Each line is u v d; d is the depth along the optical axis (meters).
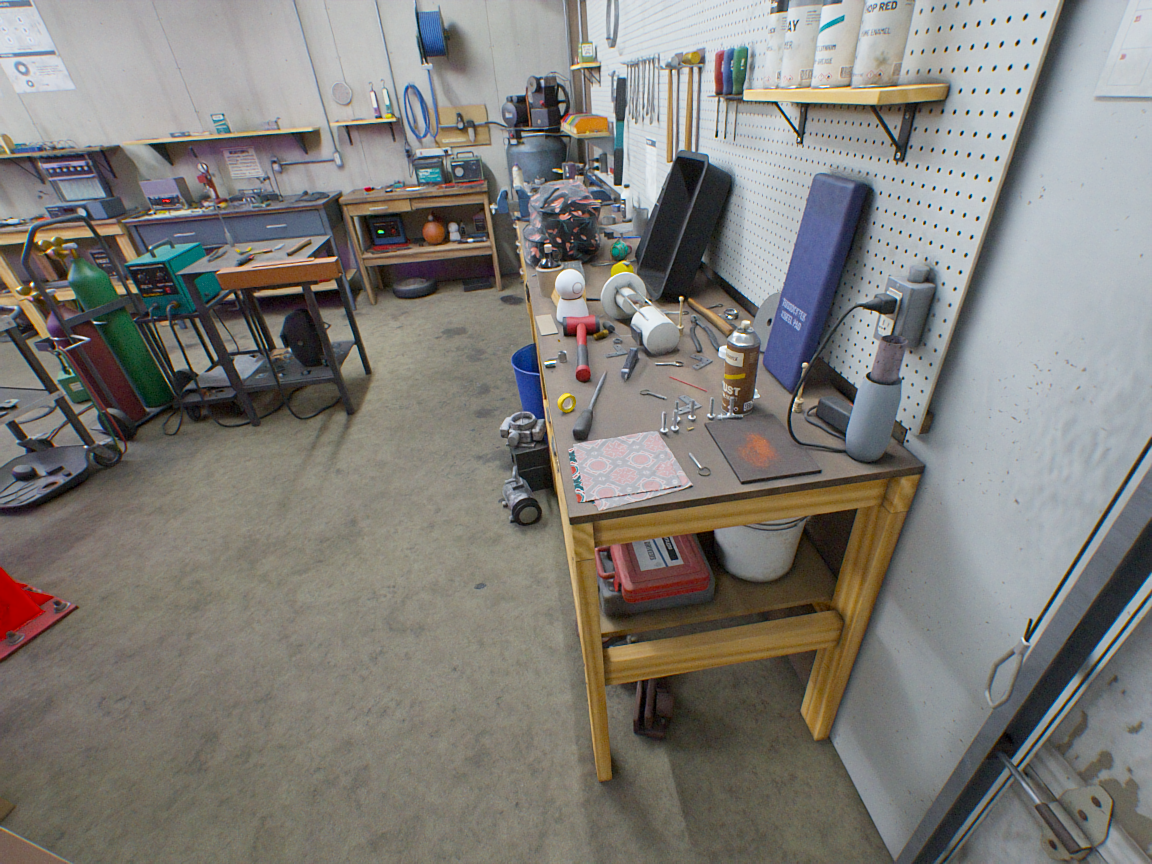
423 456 2.759
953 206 0.795
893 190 0.915
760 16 1.280
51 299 2.704
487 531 2.258
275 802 1.428
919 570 1.015
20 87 4.097
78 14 3.929
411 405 3.225
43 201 4.507
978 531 0.862
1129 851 0.646
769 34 1.076
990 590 0.853
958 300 0.809
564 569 2.054
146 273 2.806
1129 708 0.624
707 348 1.423
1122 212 0.599
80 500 2.624
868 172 0.972
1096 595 0.591
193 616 1.975
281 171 4.639
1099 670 0.694
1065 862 0.737
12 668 1.834
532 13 4.307
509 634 1.824
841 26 0.884
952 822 0.954
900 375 0.959
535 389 2.542
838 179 1.013
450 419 3.057
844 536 1.261
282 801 1.429
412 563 2.130
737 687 1.616
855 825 1.304
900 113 0.876
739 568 1.310
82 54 4.049
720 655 1.228
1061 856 0.739
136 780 1.498
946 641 0.968
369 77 4.377
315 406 3.290
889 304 0.864
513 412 3.079
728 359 1.082
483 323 4.295
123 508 2.549
